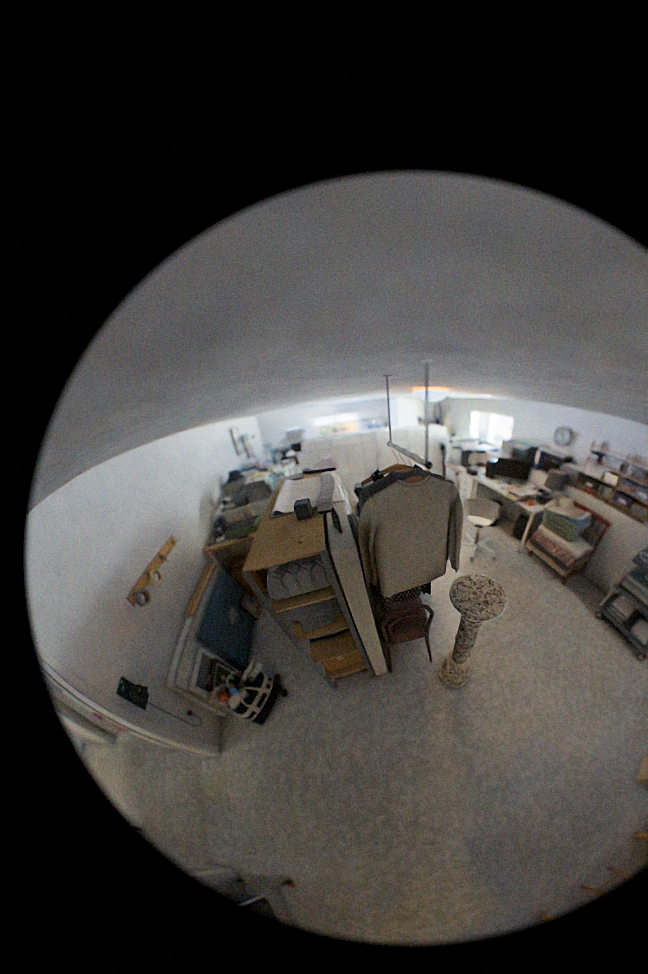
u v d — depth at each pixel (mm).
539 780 1038
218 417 1410
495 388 1427
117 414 199
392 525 979
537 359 399
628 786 795
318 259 82
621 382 373
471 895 464
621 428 1858
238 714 1179
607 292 80
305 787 1041
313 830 812
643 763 871
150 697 747
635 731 1111
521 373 633
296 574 954
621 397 580
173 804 609
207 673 1261
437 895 487
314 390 1188
